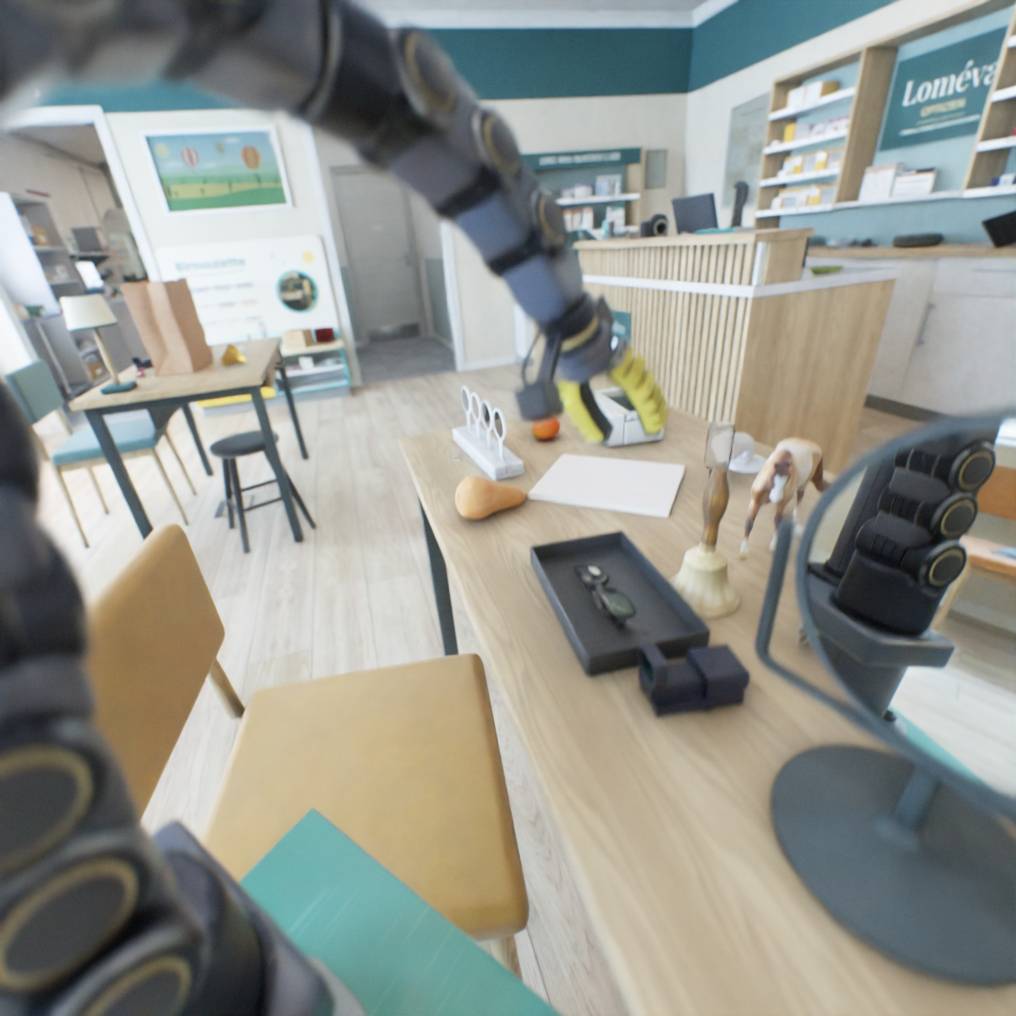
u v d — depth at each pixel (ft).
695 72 14.965
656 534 2.379
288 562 7.178
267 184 13.476
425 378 16.512
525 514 2.657
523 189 1.055
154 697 2.006
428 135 0.881
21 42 0.483
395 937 1.496
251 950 0.909
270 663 5.404
